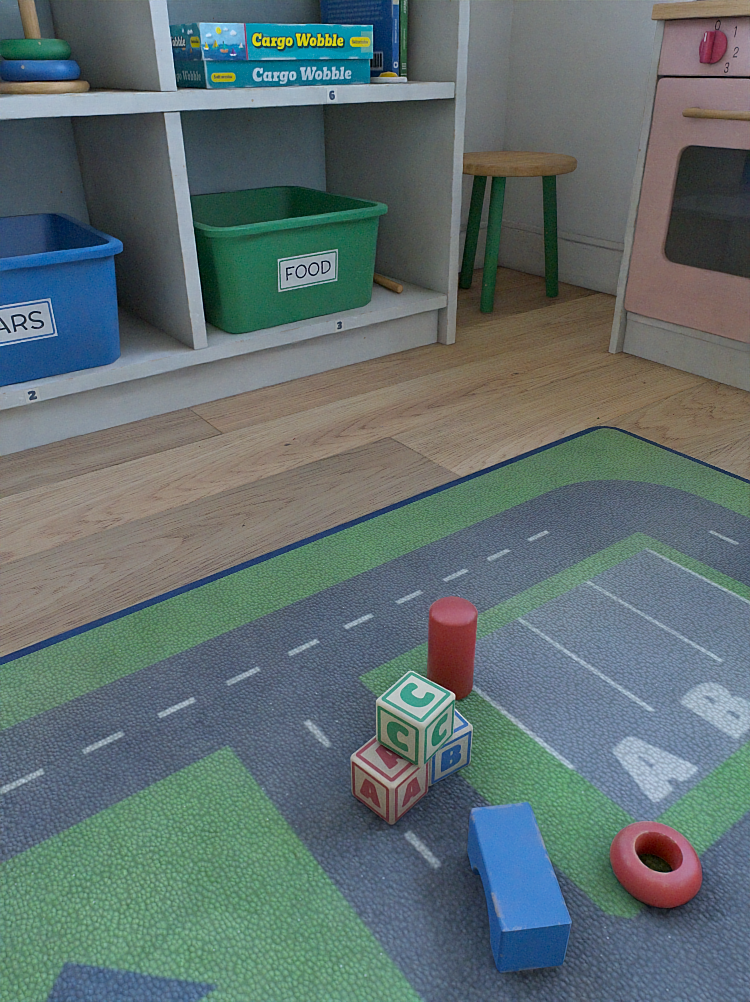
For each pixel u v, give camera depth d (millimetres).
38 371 1011
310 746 586
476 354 1365
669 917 467
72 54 1145
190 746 587
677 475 957
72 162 1261
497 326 1505
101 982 437
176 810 537
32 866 501
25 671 660
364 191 1463
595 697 628
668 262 1227
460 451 1031
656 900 463
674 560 797
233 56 1031
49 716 615
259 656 674
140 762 574
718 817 528
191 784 556
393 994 430
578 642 687
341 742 589
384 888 485
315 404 1174
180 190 1014
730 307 1166
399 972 441
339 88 1089
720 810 533
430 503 902
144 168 1062
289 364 1248
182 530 864
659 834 493
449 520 869
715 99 1091
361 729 600
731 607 728
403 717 505
